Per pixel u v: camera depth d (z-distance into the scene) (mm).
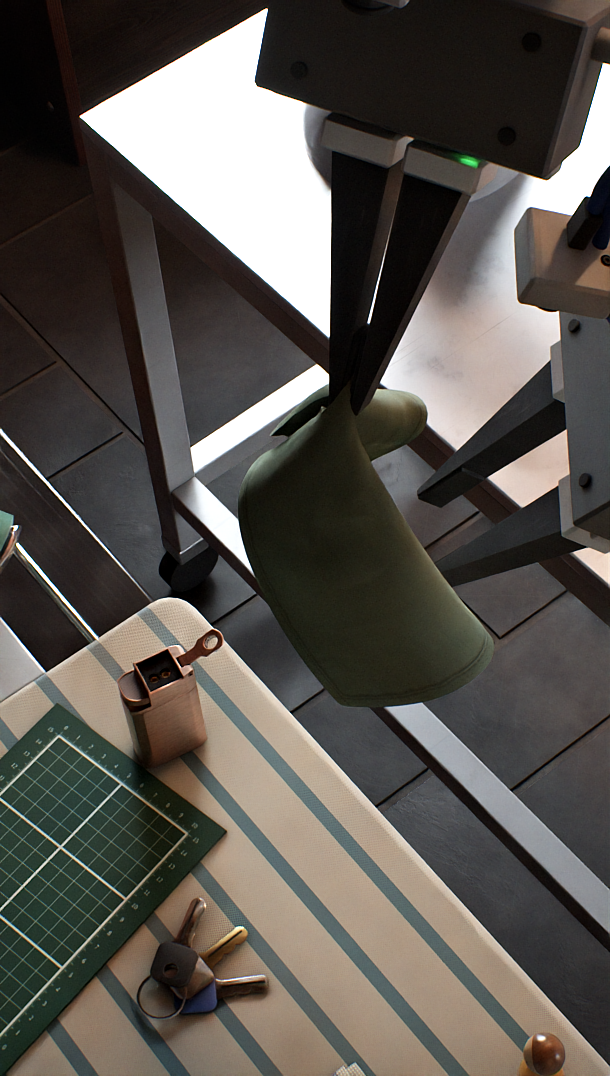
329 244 1487
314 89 649
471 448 853
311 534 757
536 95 620
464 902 1920
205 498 1980
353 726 2047
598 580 1291
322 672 830
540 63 615
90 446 2296
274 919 1003
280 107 1582
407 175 663
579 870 1710
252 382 2340
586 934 1893
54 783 1056
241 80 1605
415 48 629
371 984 979
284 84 653
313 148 1524
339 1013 971
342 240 684
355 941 993
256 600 2154
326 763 1056
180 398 1891
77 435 2307
